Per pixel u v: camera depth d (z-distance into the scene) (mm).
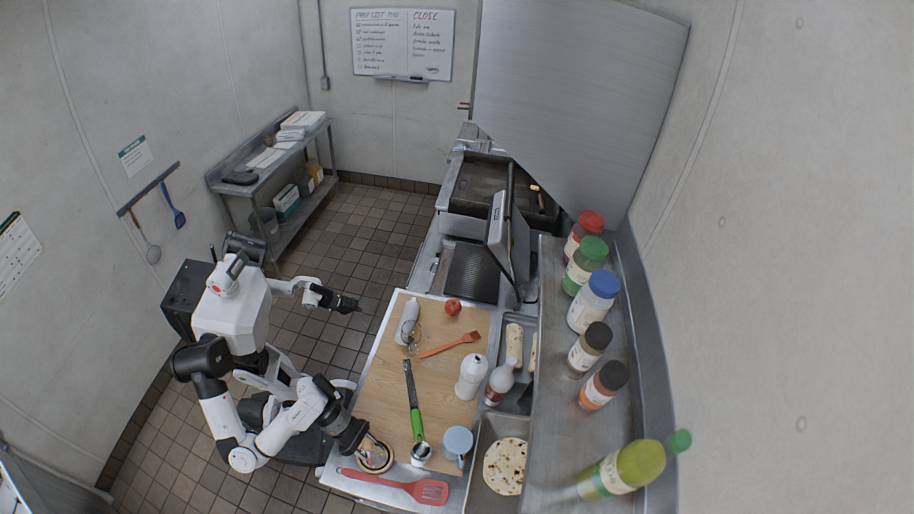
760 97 332
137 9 1137
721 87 450
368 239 3112
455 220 1915
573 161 907
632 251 870
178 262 2009
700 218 544
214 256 995
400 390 1172
